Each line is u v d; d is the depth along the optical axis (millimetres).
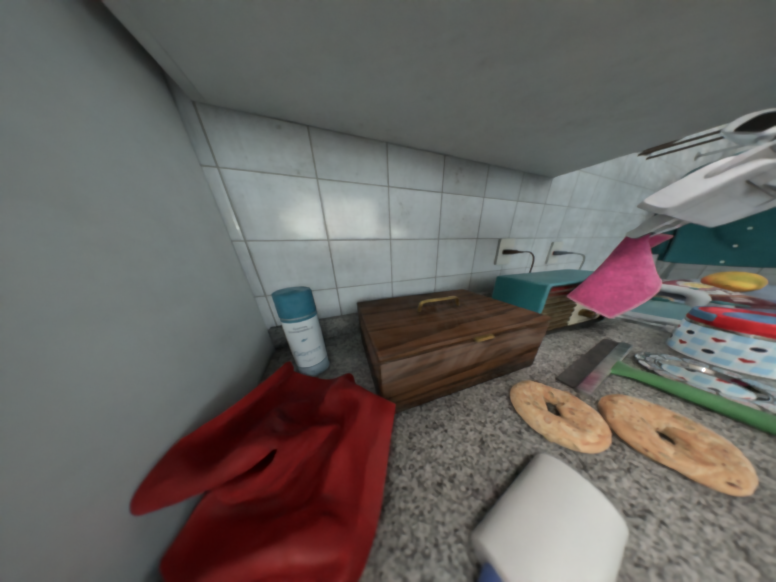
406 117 261
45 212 98
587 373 269
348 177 321
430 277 482
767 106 258
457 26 154
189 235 201
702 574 108
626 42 170
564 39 166
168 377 148
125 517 107
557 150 366
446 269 494
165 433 138
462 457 171
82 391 100
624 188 699
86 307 107
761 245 648
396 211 378
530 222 558
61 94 114
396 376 190
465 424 203
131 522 109
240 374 246
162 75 205
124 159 146
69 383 96
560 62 187
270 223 301
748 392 234
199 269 206
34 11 109
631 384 253
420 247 435
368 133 295
